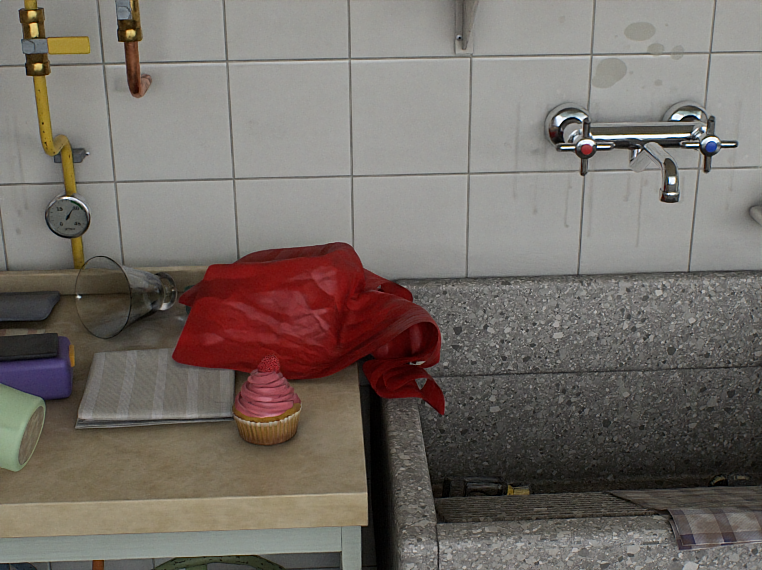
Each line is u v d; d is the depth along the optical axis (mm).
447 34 1400
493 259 1516
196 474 1029
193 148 1438
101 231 1473
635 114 1450
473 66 1417
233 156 1445
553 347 1529
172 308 1377
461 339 1518
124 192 1455
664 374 1549
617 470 1603
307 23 1387
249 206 1471
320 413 1132
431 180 1470
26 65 1261
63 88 1401
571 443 1582
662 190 1275
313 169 1457
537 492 1580
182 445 1076
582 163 1362
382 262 1509
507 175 1473
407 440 1121
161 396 1149
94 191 1453
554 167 1472
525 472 1596
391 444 1117
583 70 1426
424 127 1443
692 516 987
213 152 1441
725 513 992
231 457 1055
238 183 1458
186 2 1370
